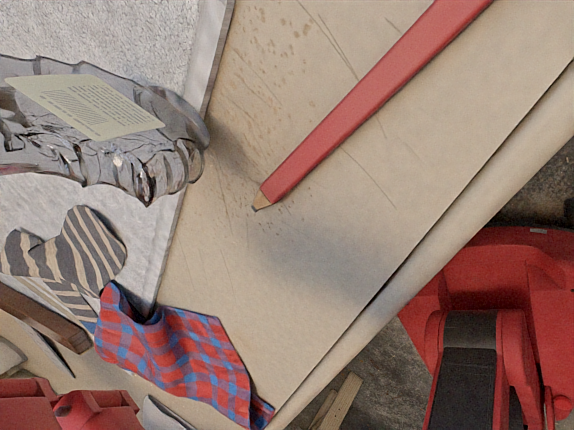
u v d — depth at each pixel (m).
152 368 0.322
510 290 0.830
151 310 0.310
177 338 0.308
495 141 0.120
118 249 0.261
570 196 0.938
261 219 0.189
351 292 0.192
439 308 0.851
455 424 0.534
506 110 0.113
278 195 0.166
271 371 0.284
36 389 0.097
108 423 0.099
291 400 0.301
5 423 0.083
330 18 0.120
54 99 0.123
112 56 0.164
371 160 0.143
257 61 0.140
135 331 0.283
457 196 0.143
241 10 0.131
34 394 0.097
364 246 0.170
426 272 0.164
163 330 0.284
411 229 0.154
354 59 0.124
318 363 0.256
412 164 0.137
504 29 0.103
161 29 0.145
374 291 0.184
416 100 0.123
